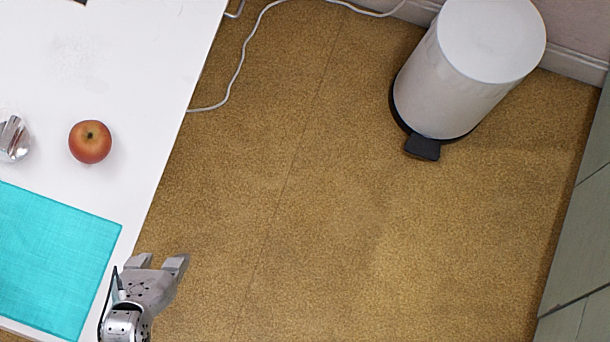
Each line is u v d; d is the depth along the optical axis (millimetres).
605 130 2290
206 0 1729
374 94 2511
